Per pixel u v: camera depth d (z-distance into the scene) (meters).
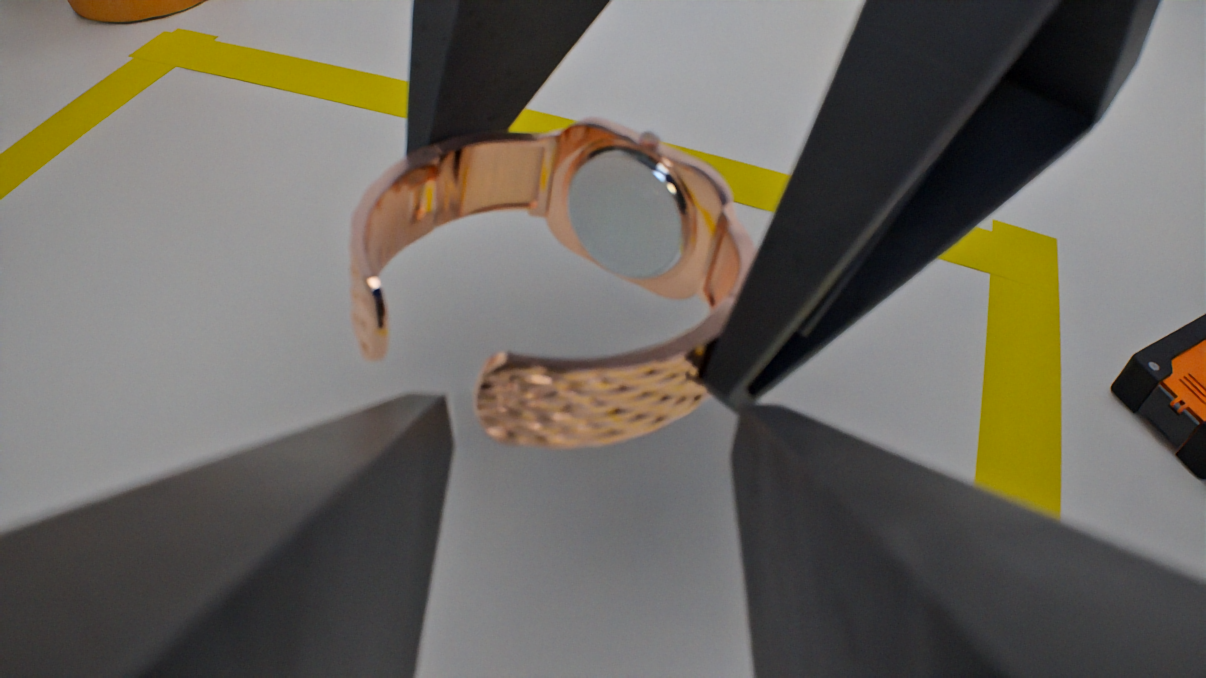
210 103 0.352
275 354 0.258
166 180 0.315
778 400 0.258
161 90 0.359
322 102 0.356
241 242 0.292
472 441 0.241
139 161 0.322
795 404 0.257
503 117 0.160
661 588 0.213
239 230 0.297
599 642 0.203
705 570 0.218
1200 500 0.239
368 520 0.071
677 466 0.239
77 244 0.287
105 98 0.353
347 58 0.382
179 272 0.280
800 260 0.110
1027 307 0.294
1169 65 0.446
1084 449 0.251
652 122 0.358
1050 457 0.248
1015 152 0.127
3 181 0.310
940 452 0.248
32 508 0.215
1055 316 0.291
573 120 0.355
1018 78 0.128
